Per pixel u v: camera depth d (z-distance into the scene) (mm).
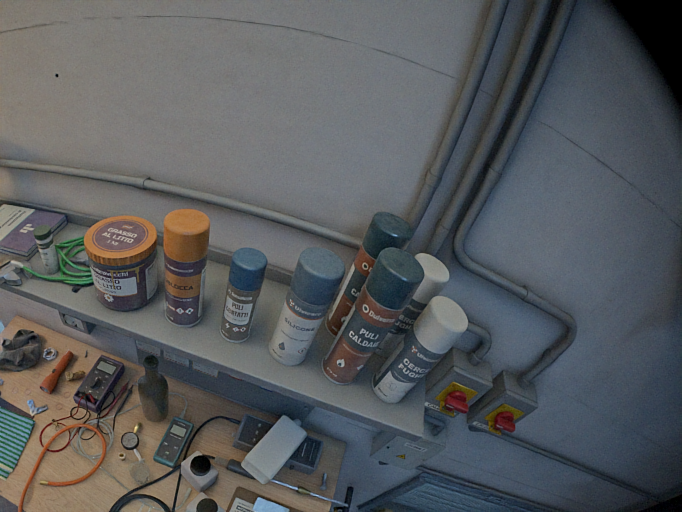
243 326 567
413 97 341
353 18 295
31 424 1046
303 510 937
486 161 349
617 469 557
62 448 1024
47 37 448
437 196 430
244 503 947
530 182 329
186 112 501
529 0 162
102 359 1174
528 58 205
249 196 584
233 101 459
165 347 604
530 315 471
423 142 382
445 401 615
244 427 1037
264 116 461
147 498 929
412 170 421
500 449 764
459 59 270
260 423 1044
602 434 526
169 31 396
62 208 784
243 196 589
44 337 1273
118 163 630
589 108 205
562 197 310
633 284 301
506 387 558
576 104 214
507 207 376
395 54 308
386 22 280
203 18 366
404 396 544
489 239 429
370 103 378
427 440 785
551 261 385
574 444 602
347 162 463
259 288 509
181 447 1015
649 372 356
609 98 177
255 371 567
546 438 645
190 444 1050
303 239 605
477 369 582
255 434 1025
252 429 1034
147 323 618
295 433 950
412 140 388
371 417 521
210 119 497
